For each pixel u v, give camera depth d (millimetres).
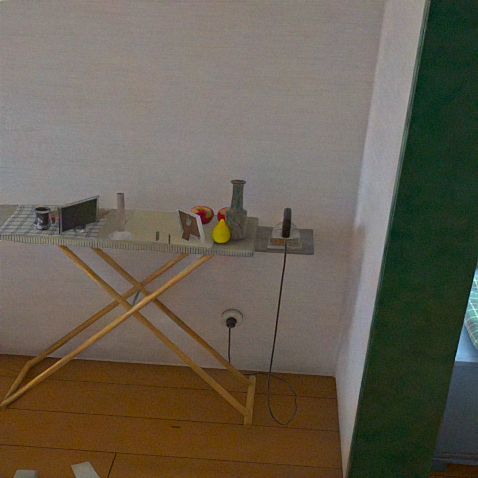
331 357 3481
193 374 3483
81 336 3507
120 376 3441
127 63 2961
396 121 2412
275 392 3379
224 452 2982
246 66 2940
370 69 2919
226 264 3308
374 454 2556
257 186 3147
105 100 3028
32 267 3367
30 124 3087
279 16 2855
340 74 2934
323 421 3198
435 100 2041
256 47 2908
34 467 2853
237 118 3030
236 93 2987
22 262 3359
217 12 2861
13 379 3380
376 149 2838
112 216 3047
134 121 3058
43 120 3077
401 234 2211
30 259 3351
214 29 2888
